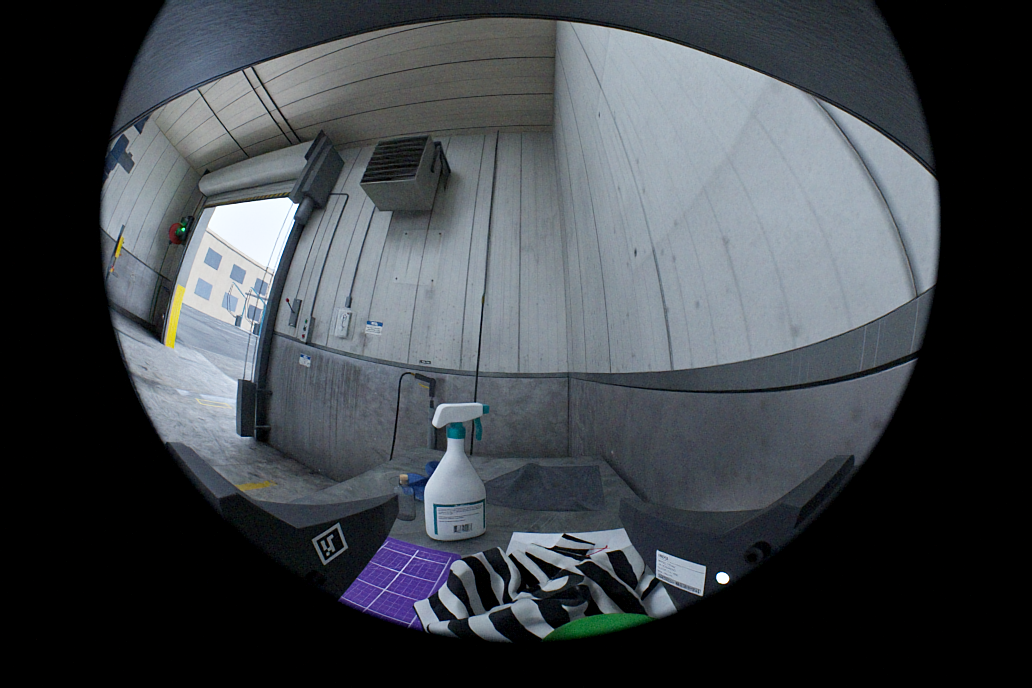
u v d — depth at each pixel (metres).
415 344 1.766
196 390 1.055
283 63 1.773
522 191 2.451
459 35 1.907
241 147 2.635
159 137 1.594
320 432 1.318
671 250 0.421
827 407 0.077
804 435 0.087
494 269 2.066
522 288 1.977
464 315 1.881
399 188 1.935
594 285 1.013
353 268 2.102
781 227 0.178
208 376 1.647
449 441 0.330
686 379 0.321
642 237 0.554
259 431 1.138
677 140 0.382
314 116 2.473
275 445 1.143
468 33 1.896
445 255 2.144
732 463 0.162
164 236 1.970
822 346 0.106
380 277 2.054
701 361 0.295
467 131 2.886
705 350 0.291
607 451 0.628
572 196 1.569
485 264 2.051
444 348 1.753
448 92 2.428
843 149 0.095
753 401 0.174
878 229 0.066
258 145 2.684
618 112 0.666
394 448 1.333
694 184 0.343
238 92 1.850
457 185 2.526
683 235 0.380
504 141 2.823
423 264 2.108
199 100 1.646
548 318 1.848
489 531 0.251
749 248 0.227
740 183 0.240
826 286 0.116
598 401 0.822
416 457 0.586
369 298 1.956
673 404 0.343
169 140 1.891
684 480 0.235
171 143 1.965
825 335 0.107
